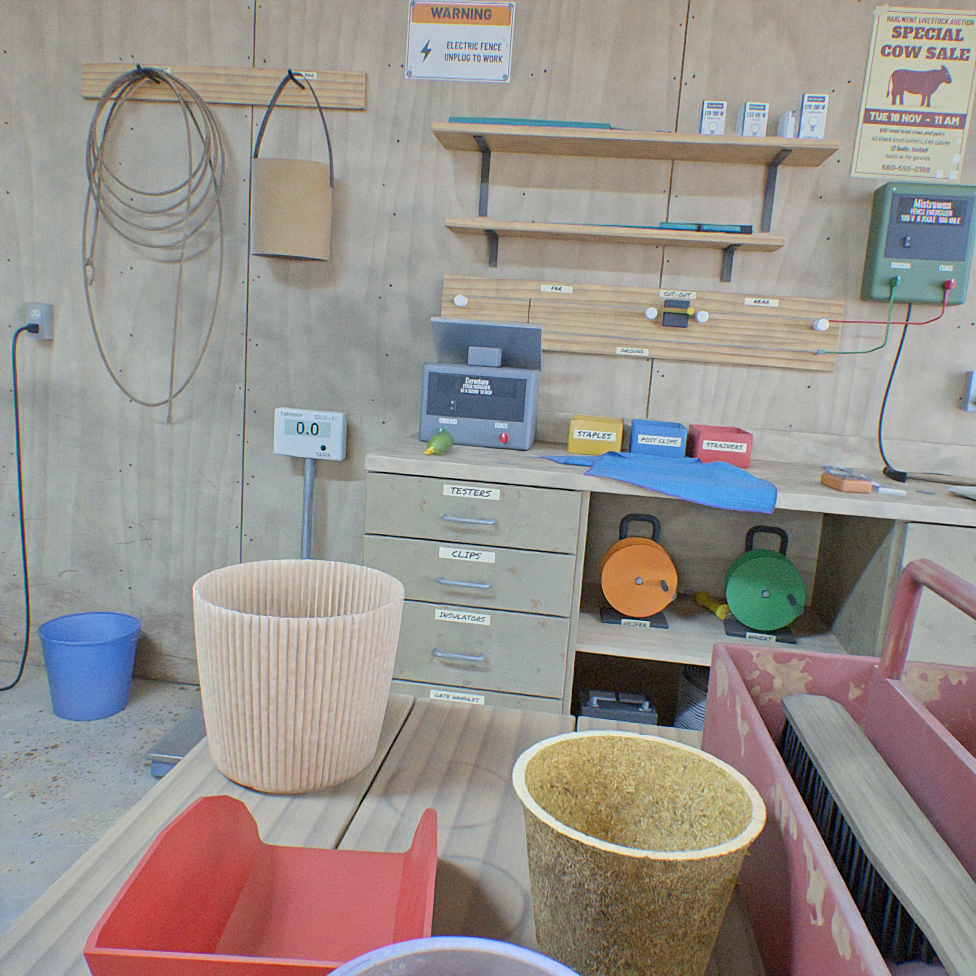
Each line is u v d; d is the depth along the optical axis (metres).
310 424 2.543
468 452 2.178
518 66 2.416
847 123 2.328
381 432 2.627
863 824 0.475
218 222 2.595
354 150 2.510
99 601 2.839
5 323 2.734
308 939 0.455
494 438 2.281
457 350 2.432
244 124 2.540
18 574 2.863
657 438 2.274
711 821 0.480
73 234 2.660
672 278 2.448
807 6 2.298
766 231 2.389
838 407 2.442
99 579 2.826
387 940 0.455
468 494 1.985
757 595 2.178
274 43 2.493
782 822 0.450
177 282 2.640
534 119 2.432
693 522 2.527
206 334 2.652
